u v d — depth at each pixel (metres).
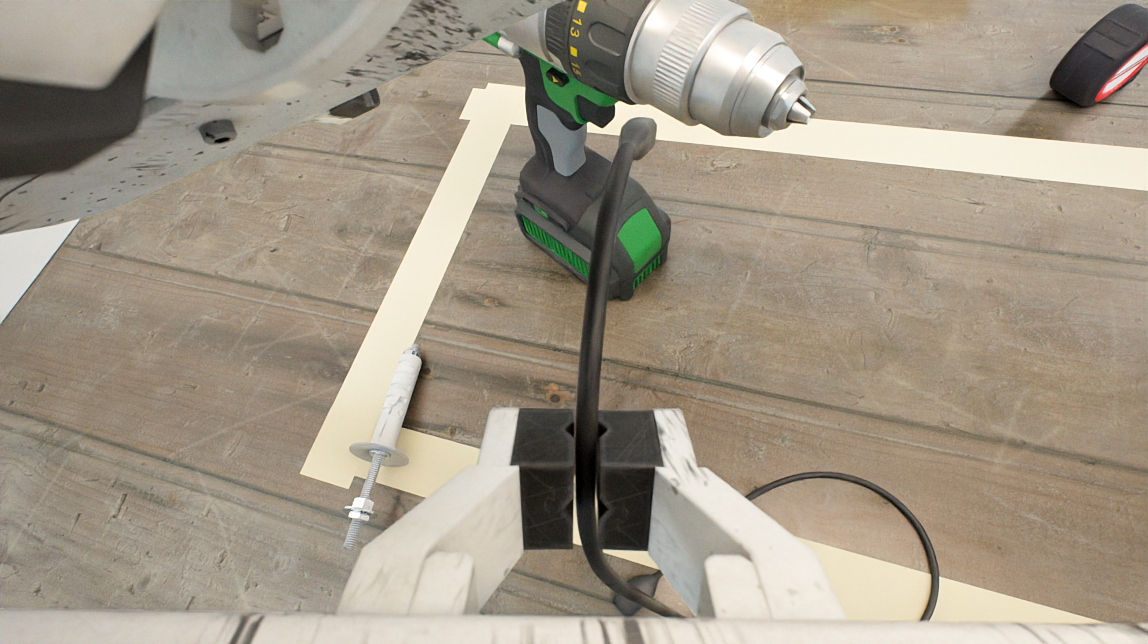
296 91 0.068
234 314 0.441
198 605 0.346
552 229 0.386
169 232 0.489
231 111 0.104
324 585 0.341
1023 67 0.444
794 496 0.328
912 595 0.299
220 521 0.368
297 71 0.063
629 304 0.398
